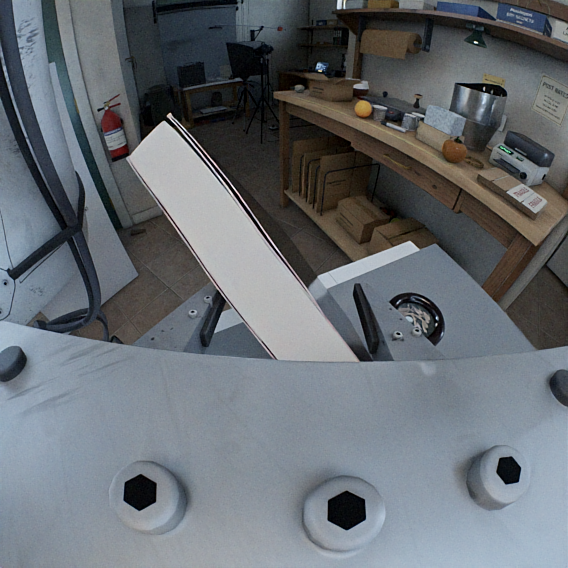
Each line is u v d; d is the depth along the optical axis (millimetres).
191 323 71
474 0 533
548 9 282
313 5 3097
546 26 313
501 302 1199
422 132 779
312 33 3565
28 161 62
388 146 892
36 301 109
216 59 3358
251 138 3134
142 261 1635
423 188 834
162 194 80
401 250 476
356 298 93
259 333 80
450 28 742
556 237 793
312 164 1537
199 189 79
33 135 56
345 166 1517
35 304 110
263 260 78
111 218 1775
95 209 1101
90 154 1361
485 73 751
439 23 741
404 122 874
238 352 339
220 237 79
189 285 1500
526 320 1323
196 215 79
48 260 105
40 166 68
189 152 78
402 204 1675
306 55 4015
